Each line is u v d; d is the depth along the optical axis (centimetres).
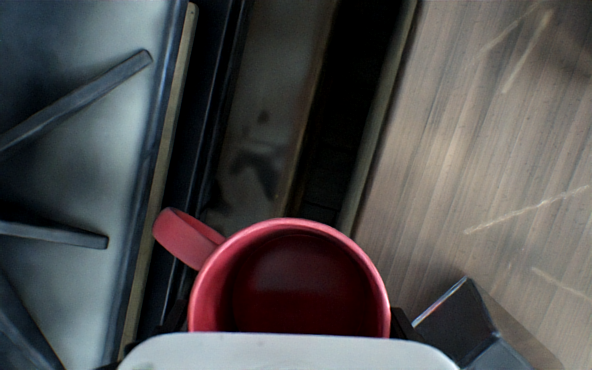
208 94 49.1
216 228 59.5
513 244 31.6
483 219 31.5
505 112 30.2
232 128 57.1
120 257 42.5
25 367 45.8
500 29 29.4
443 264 32.4
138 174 41.0
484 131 30.6
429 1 29.6
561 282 31.6
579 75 29.3
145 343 15.9
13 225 40.3
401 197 31.9
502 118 30.3
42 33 39.9
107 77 38.6
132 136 40.5
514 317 32.4
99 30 39.2
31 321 44.4
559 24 29.0
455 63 30.1
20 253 43.7
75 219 42.4
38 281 44.0
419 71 30.4
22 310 44.1
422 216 32.0
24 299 44.5
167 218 23.9
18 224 40.4
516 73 29.7
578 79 29.4
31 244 43.4
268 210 58.3
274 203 58.1
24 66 40.5
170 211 24.4
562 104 29.7
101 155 41.1
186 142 50.3
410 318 33.3
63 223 42.4
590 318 31.8
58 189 42.1
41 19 39.7
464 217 31.7
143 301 54.1
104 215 42.0
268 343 16.1
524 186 30.9
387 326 20.9
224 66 49.6
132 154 40.7
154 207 50.7
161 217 24.3
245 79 55.9
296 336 16.7
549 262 31.5
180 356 15.1
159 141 42.0
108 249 42.6
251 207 58.5
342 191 124.2
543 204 30.9
